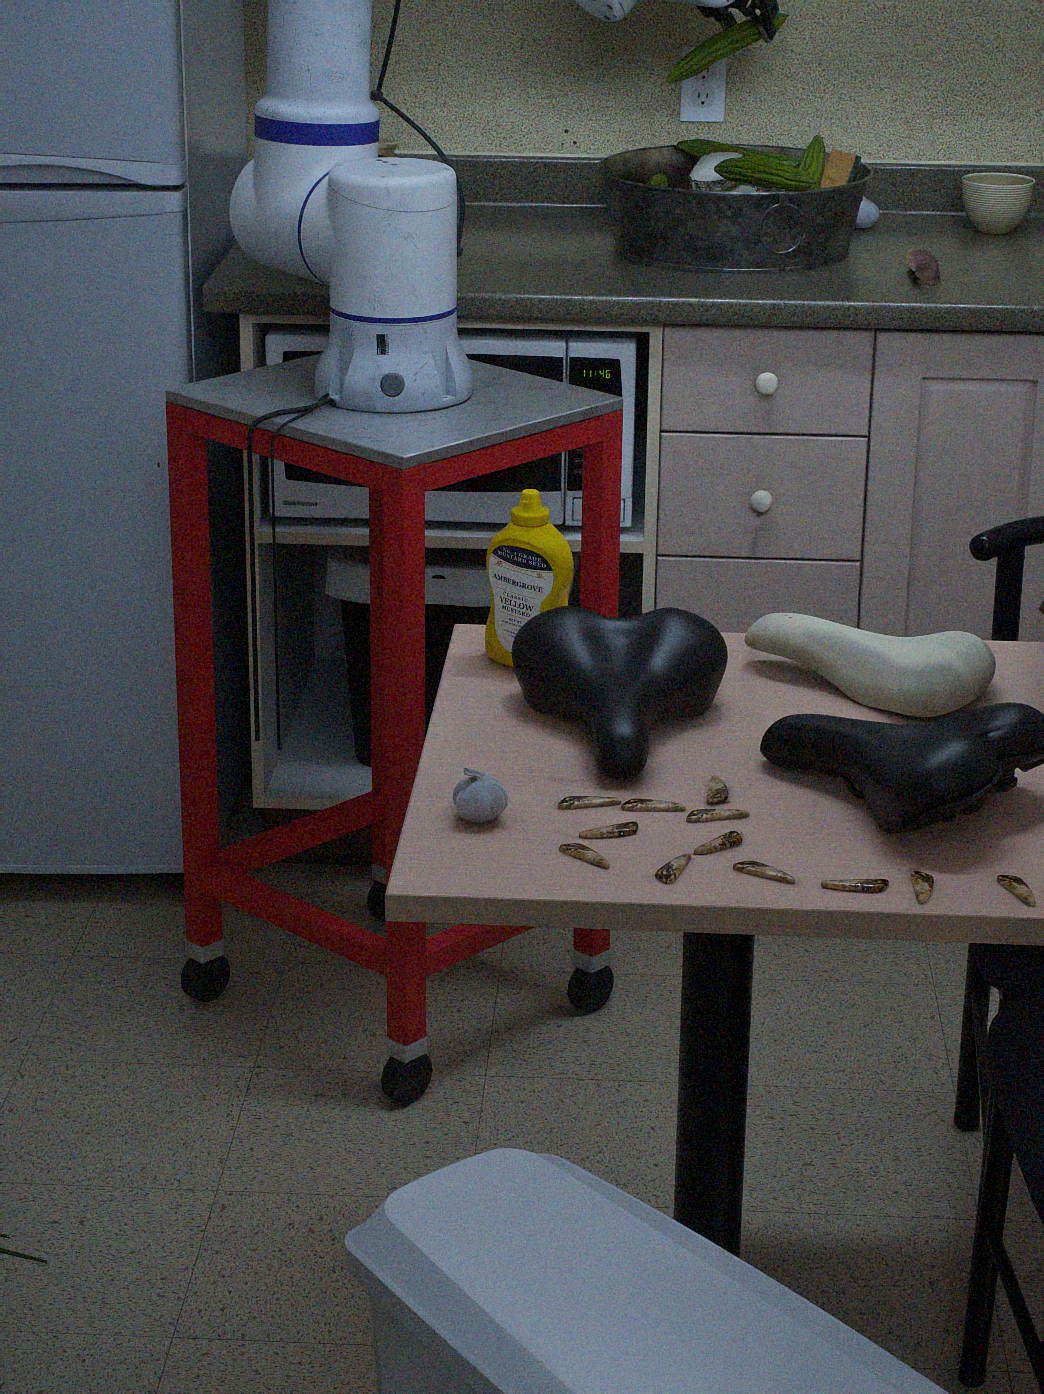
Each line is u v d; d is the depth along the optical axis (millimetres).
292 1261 3121
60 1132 3386
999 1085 2634
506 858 2423
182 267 3671
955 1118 3419
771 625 2851
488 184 4244
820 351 3711
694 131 4217
